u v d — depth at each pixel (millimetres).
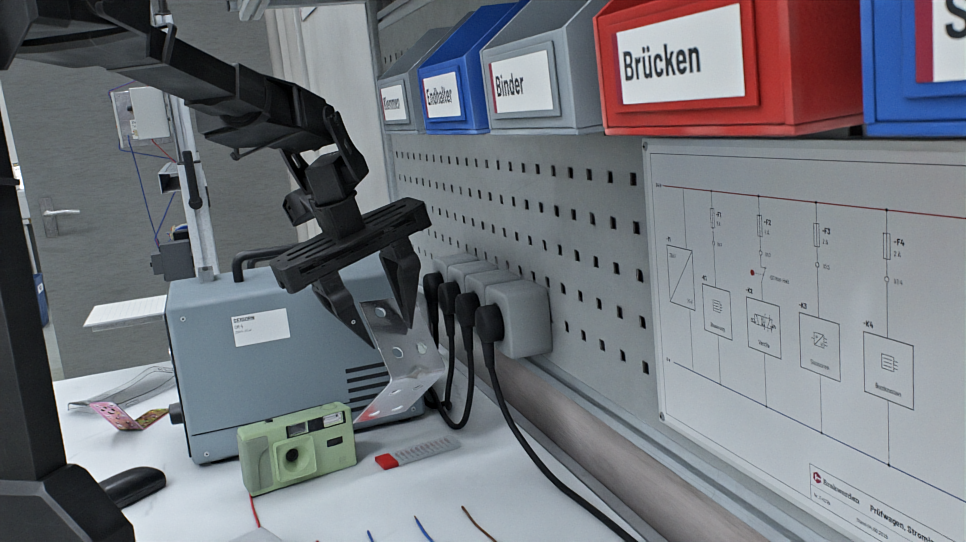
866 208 412
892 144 391
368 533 746
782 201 470
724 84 226
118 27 457
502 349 862
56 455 423
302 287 736
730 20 219
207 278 1011
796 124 207
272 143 682
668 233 591
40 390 414
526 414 1064
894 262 400
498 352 1135
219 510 829
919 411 401
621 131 290
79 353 3318
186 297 931
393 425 1003
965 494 384
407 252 780
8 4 387
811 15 203
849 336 437
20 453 410
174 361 911
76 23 422
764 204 485
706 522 679
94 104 3194
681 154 560
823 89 208
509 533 726
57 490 410
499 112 395
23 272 408
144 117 1653
